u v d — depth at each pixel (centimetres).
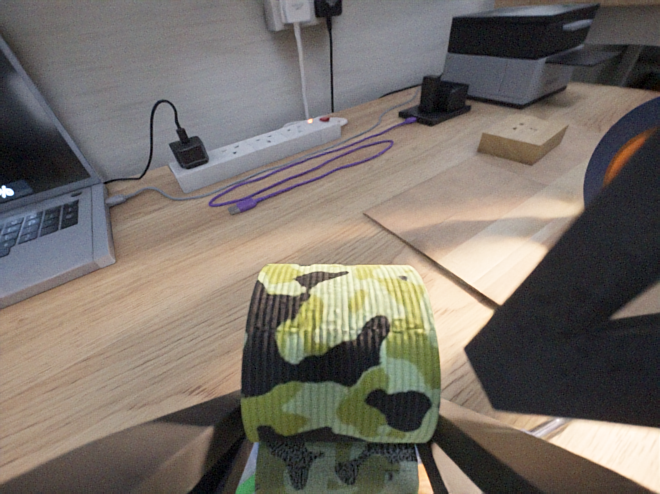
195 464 5.8
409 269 9.0
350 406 6.9
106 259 31.0
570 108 54.2
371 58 67.6
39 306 27.8
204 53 48.6
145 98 47.2
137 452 5.2
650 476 14.8
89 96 43.2
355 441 7.7
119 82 44.4
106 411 19.7
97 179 44.4
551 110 54.3
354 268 9.0
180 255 31.7
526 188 34.9
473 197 34.4
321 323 7.2
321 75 62.6
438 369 6.9
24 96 36.7
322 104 66.4
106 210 39.0
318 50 59.5
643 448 15.6
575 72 133.0
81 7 38.4
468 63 59.9
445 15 73.5
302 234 32.6
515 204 32.6
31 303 28.2
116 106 45.6
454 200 34.3
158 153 52.4
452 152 44.8
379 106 65.9
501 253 27.1
